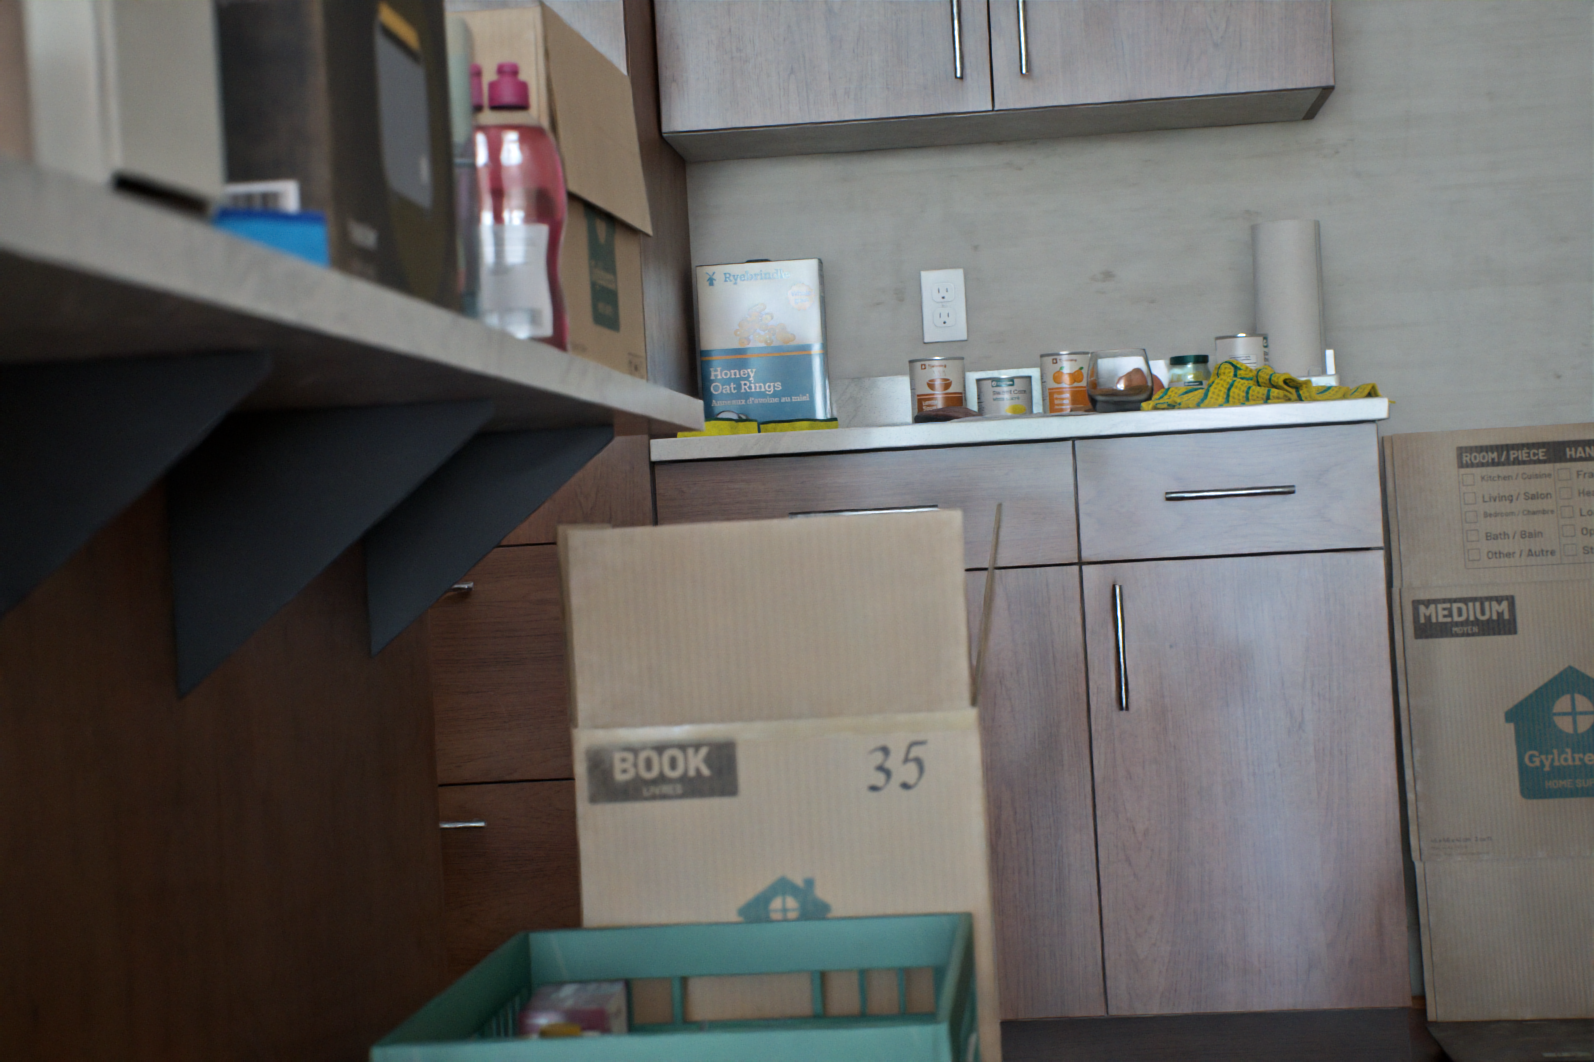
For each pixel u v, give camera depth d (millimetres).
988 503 3847
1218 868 3825
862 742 2219
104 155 1144
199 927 2029
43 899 1723
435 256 1732
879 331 4478
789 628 2220
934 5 4136
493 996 2075
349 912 2458
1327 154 4418
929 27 4137
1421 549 4347
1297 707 3815
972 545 3850
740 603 2222
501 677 3906
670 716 2229
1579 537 4328
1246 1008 3823
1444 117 4403
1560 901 4266
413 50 1700
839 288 4483
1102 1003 3840
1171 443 3826
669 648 2227
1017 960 3849
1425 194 4406
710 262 4500
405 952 2660
